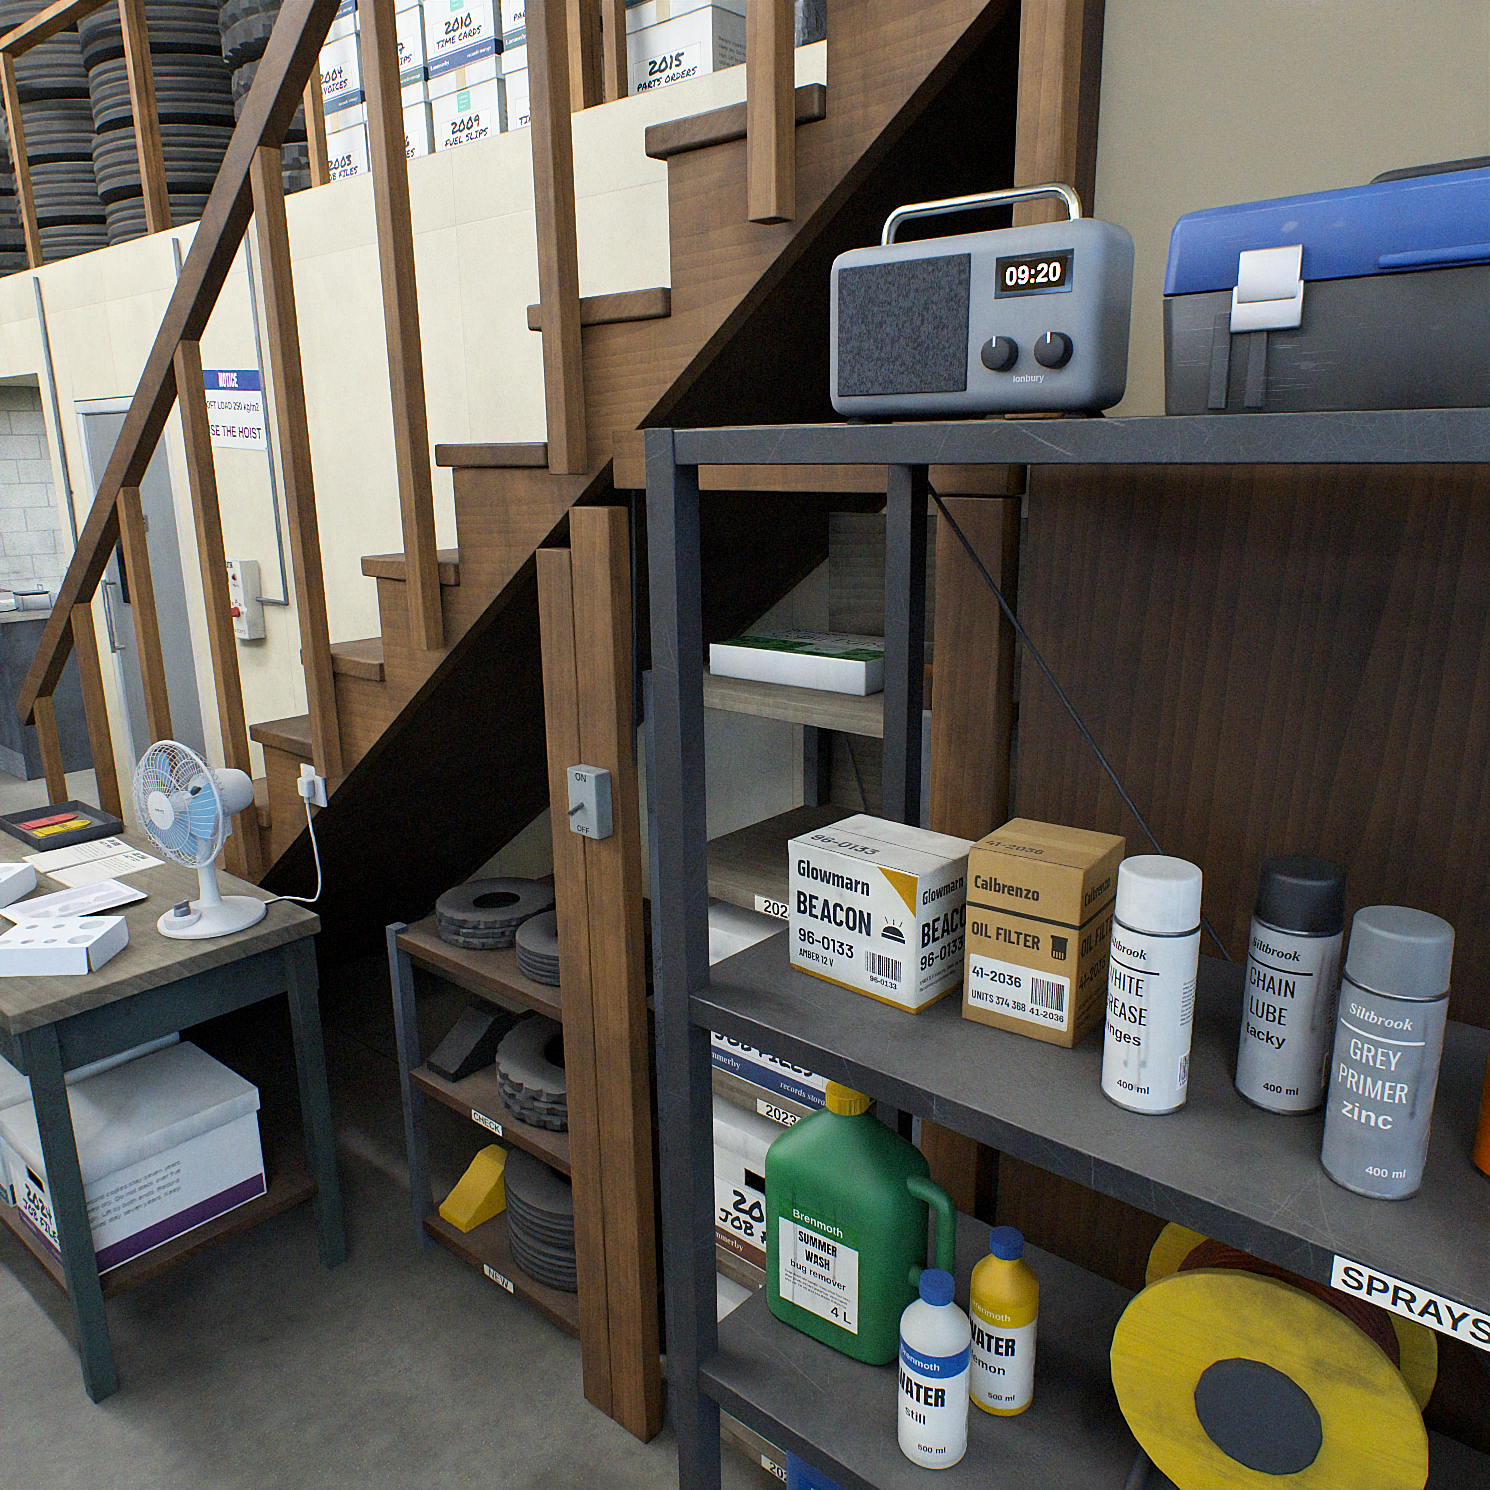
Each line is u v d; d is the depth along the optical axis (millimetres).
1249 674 1207
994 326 956
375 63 1840
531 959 2288
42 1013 2102
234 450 4400
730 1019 1124
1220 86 1101
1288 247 755
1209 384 810
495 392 3351
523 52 3227
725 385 1727
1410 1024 796
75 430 5316
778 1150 1285
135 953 2313
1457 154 992
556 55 1608
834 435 914
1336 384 760
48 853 2891
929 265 979
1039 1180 1502
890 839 1178
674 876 1132
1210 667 1232
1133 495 1249
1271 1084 935
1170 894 894
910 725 1393
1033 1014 1057
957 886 1130
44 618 6695
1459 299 702
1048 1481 1121
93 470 5314
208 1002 2405
